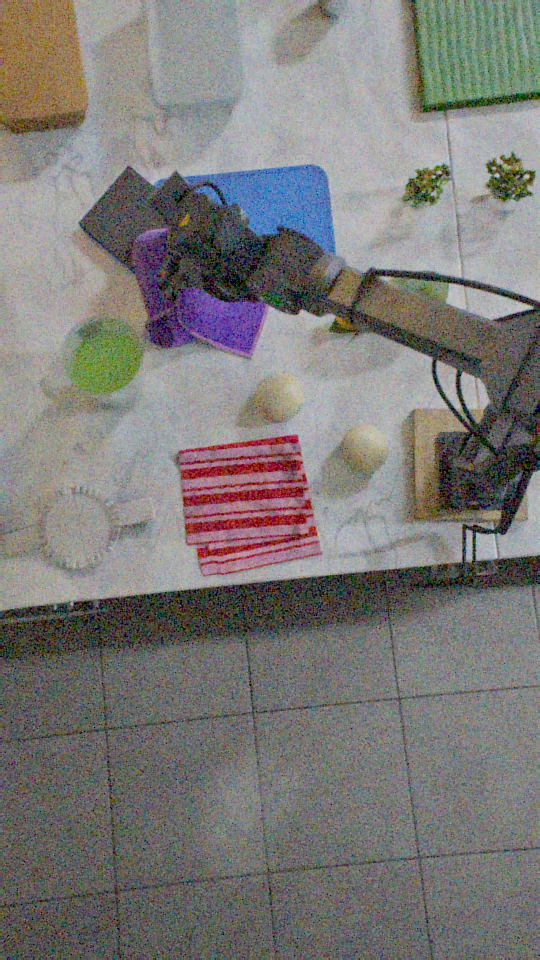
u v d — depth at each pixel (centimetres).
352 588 204.4
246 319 124.0
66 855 198.3
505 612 203.9
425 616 203.8
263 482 122.0
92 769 200.1
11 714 201.3
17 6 123.5
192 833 198.7
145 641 203.0
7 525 121.7
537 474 122.6
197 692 201.9
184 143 127.4
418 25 127.9
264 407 120.4
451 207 126.5
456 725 201.3
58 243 125.9
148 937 196.6
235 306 123.3
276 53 128.8
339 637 203.2
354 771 200.2
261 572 121.1
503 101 127.8
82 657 202.7
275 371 124.0
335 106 128.1
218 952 196.3
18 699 201.7
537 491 122.4
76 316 124.8
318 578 204.6
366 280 84.8
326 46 128.9
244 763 200.3
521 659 202.8
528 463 86.7
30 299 125.0
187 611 203.8
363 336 124.6
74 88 122.4
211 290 100.1
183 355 124.3
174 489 122.3
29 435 123.0
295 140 127.5
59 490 122.2
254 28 129.2
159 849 198.4
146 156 127.2
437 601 204.1
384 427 123.2
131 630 203.3
